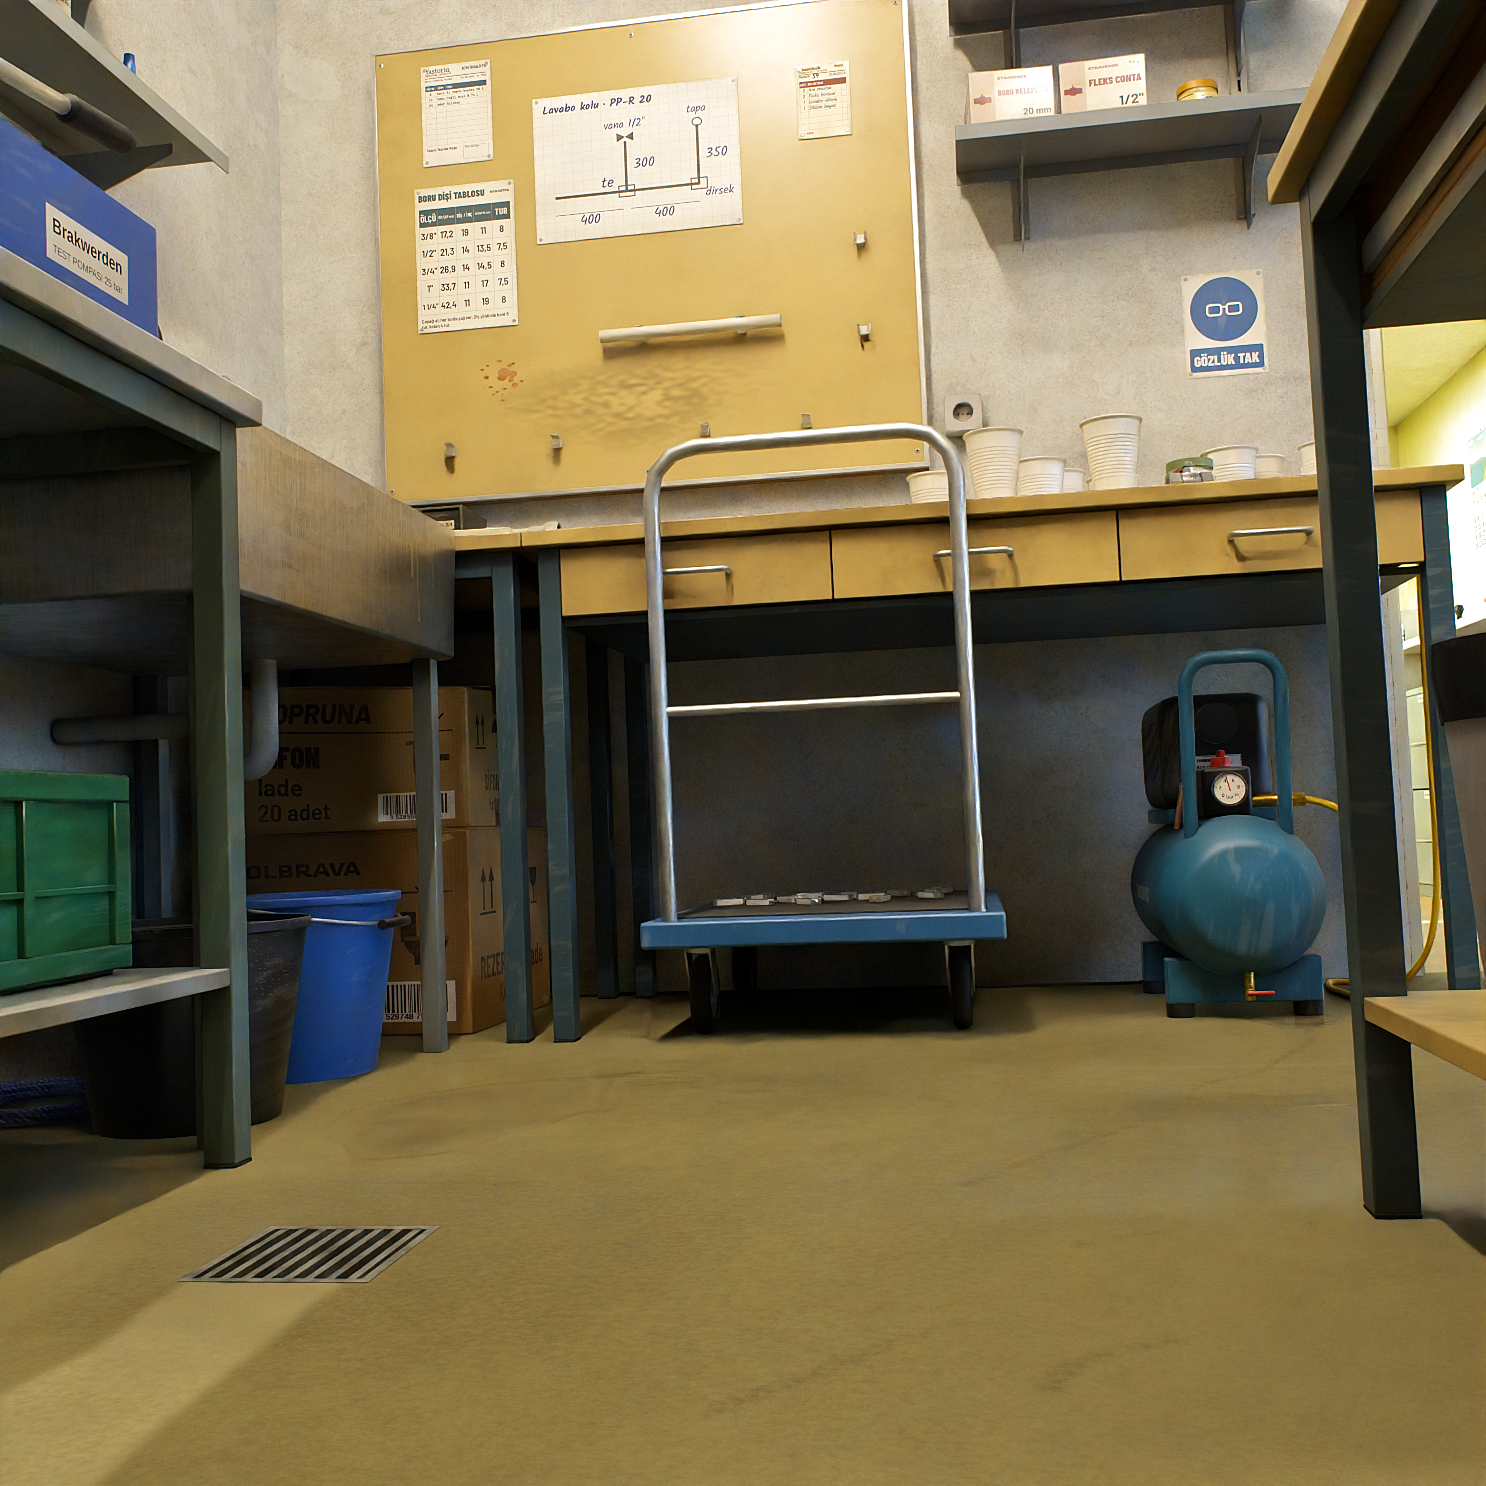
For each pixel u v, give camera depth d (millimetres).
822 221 2889
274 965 1716
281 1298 1051
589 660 2901
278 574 1706
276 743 2201
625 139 2956
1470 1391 800
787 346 2886
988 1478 719
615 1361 899
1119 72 2659
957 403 2837
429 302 3000
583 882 2940
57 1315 1033
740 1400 829
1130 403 2828
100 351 1318
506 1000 2304
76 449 1567
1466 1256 1036
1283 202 1236
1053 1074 1829
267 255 3042
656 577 2231
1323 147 1133
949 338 2887
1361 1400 794
